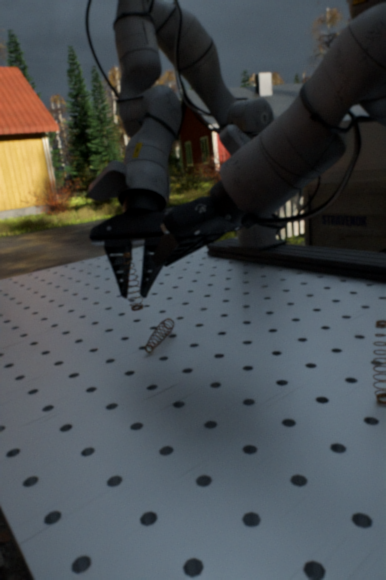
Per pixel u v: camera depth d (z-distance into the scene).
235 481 0.322
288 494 0.304
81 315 0.751
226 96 0.941
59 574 0.262
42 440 0.400
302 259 0.878
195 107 0.905
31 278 1.087
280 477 0.321
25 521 0.307
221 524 0.286
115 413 0.432
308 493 0.303
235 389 0.452
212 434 0.381
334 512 0.285
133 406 0.441
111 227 0.610
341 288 0.740
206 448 0.363
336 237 2.369
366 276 0.771
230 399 0.434
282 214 5.079
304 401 0.416
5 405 0.472
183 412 0.420
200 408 0.424
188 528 0.285
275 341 0.558
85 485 0.336
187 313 0.701
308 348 0.528
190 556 0.265
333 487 0.306
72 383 0.505
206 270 0.970
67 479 0.345
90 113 31.248
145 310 0.740
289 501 0.298
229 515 0.292
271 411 0.406
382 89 0.328
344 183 0.390
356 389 0.427
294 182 0.400
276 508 0.294
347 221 2.288
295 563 0.253
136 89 0.706
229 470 0.335
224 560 0.260
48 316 0.766
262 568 0.252
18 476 0.355
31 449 0.389
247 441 0.367
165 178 0.636
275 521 0.283
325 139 0.365
